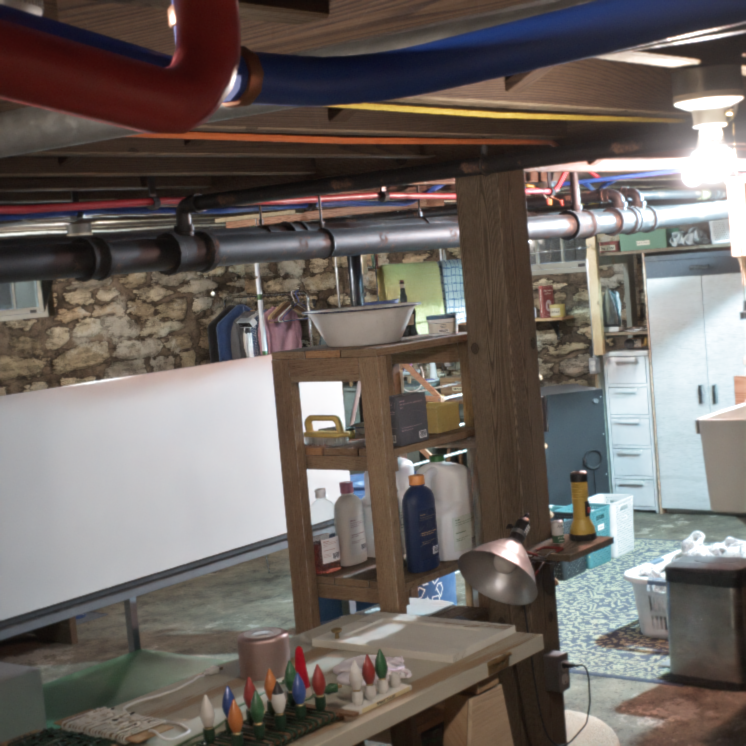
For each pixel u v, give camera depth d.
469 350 3.946
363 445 3.922
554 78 2.774
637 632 6.561
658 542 8.449
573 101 2.830
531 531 3.930
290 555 4.007
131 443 4.488
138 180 4.188
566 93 2.809
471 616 4.097
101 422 4.392
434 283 7.934
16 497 4.132
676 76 2.344
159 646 7.061
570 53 0.592
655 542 8.456
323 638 3.574
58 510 4.253
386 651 3.441
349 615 3.863
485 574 3.684
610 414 9.504
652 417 9.315
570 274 10.279
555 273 10.441
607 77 2.940
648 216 6.121
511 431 3.893
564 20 0.588
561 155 3.248
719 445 5.216
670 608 5.750
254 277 12.138
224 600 7.934
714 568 5.615
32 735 2.971
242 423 4.892
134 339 11.198
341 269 11.554
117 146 3.002
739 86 2.328
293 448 3.954
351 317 3.845
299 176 4.207
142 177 4.201
